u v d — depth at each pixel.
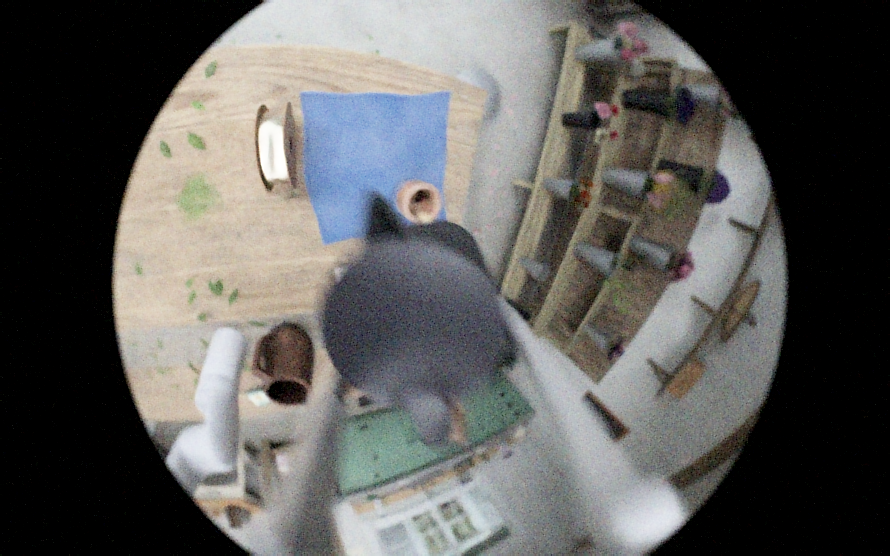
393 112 0.370
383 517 1.656
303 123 0.305
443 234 0.108
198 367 0.391
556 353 2.444
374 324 0.089
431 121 0.412
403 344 0.091
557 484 2.257
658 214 1.389
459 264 0.082
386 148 0.403
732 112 0.544
